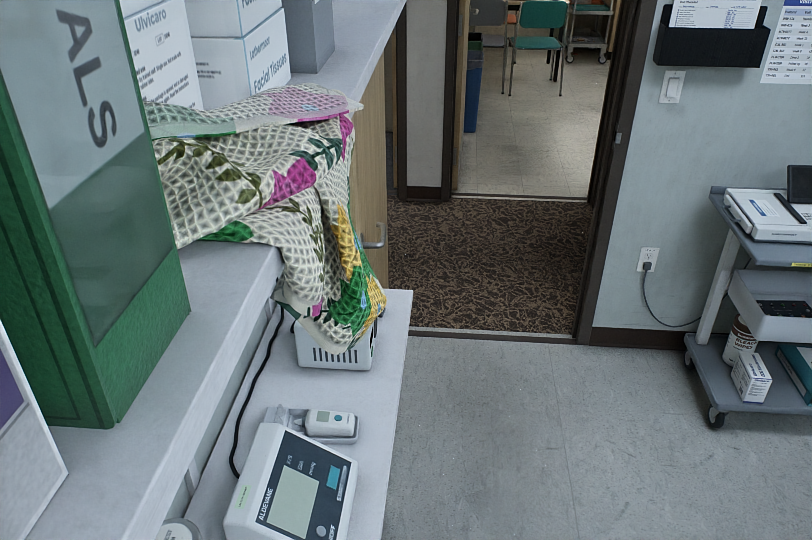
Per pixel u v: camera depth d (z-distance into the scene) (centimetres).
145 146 23.1
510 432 239.6
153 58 38.1
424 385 261.1
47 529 18.8
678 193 240.9
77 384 21.0
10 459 17.6
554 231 370.2
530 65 673.9
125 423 22.4
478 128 513.9
